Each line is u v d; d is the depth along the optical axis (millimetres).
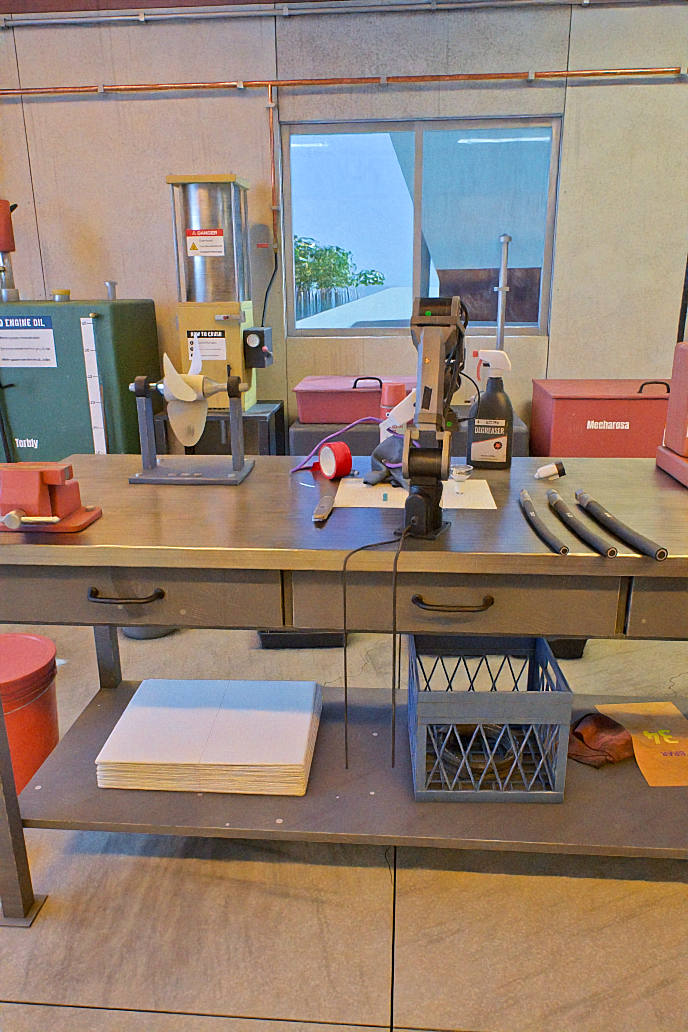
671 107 3131
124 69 3250
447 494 1653
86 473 1877
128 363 3136
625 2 3035
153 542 1369
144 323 3320
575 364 3466
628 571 1292
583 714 2053
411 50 3144
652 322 3386
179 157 3336
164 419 3188
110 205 3419
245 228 3255
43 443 3146
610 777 1792
